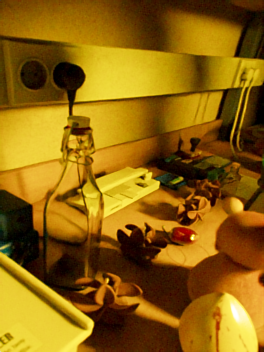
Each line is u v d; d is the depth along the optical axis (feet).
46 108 1.886
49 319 0.930
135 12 2.113
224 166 2.923
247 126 5.042
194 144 3.053
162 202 2.163
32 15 1.593
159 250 1.431
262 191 1.093
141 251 1.493
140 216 1.953
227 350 0.894
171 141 3.048
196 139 3.022
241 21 3.316
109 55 1.587
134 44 2.233
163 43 2.479
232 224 1.112
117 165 2.514
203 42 2.925
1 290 1.017
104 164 2.374
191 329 0.948
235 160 3.209
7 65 1.192
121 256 1.566
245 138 4.125
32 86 1.320
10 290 1.020
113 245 1.644
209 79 2.527
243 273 1.144
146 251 1.481
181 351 1.116
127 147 2.513
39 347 0.848
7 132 1.756
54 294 0.986
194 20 2.667
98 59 1.542
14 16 1.530
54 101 1.406
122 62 1.679
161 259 1.575
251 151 3.573
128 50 1.676
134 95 1.877
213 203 2.150
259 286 1.154
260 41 3.534
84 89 1.554
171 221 1.933
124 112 2.472
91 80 1.565
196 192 2.236
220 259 1.212
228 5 2.981
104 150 2.303
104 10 1.913
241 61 2.789
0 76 1.207
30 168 1.847
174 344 1.138
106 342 1.118
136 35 2.211
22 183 1.846
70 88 1.350
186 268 1.530
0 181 1.724
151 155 2.867
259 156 3.417
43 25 1.656
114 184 1.965
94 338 1.128
